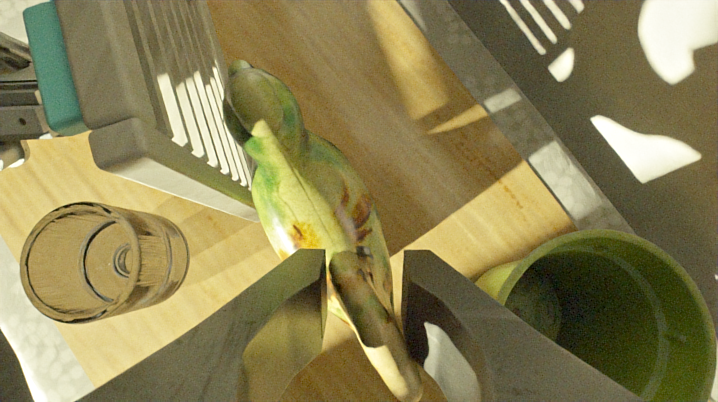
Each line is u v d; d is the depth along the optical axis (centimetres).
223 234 23.0
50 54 9.0
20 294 22.2
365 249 14.4
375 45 24.8
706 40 16.5
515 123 24.5
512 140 24.3
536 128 24.5
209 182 12.4
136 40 10.4
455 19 25.3
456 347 8.8
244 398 7.4
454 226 23.4
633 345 17.5
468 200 23.7
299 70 24.5
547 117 29.2
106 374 21.7
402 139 24.1
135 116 8.7
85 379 21.7
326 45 24.7
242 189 16.7
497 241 23.4
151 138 8.8
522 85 29.4
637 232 28.5
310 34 24.8
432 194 23.7
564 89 25.9
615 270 17.2
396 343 10.0
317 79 24.4
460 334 8.6
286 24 24.8
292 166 12.8
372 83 24.5
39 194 23.0
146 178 9.8
